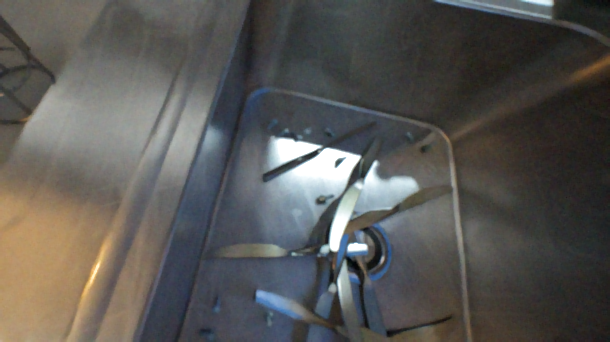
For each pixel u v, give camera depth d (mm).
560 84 269
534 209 266
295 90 406
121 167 175
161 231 158
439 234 333
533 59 276
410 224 337
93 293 142
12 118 1205
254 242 322
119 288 145
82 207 164
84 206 164
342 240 301
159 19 229
